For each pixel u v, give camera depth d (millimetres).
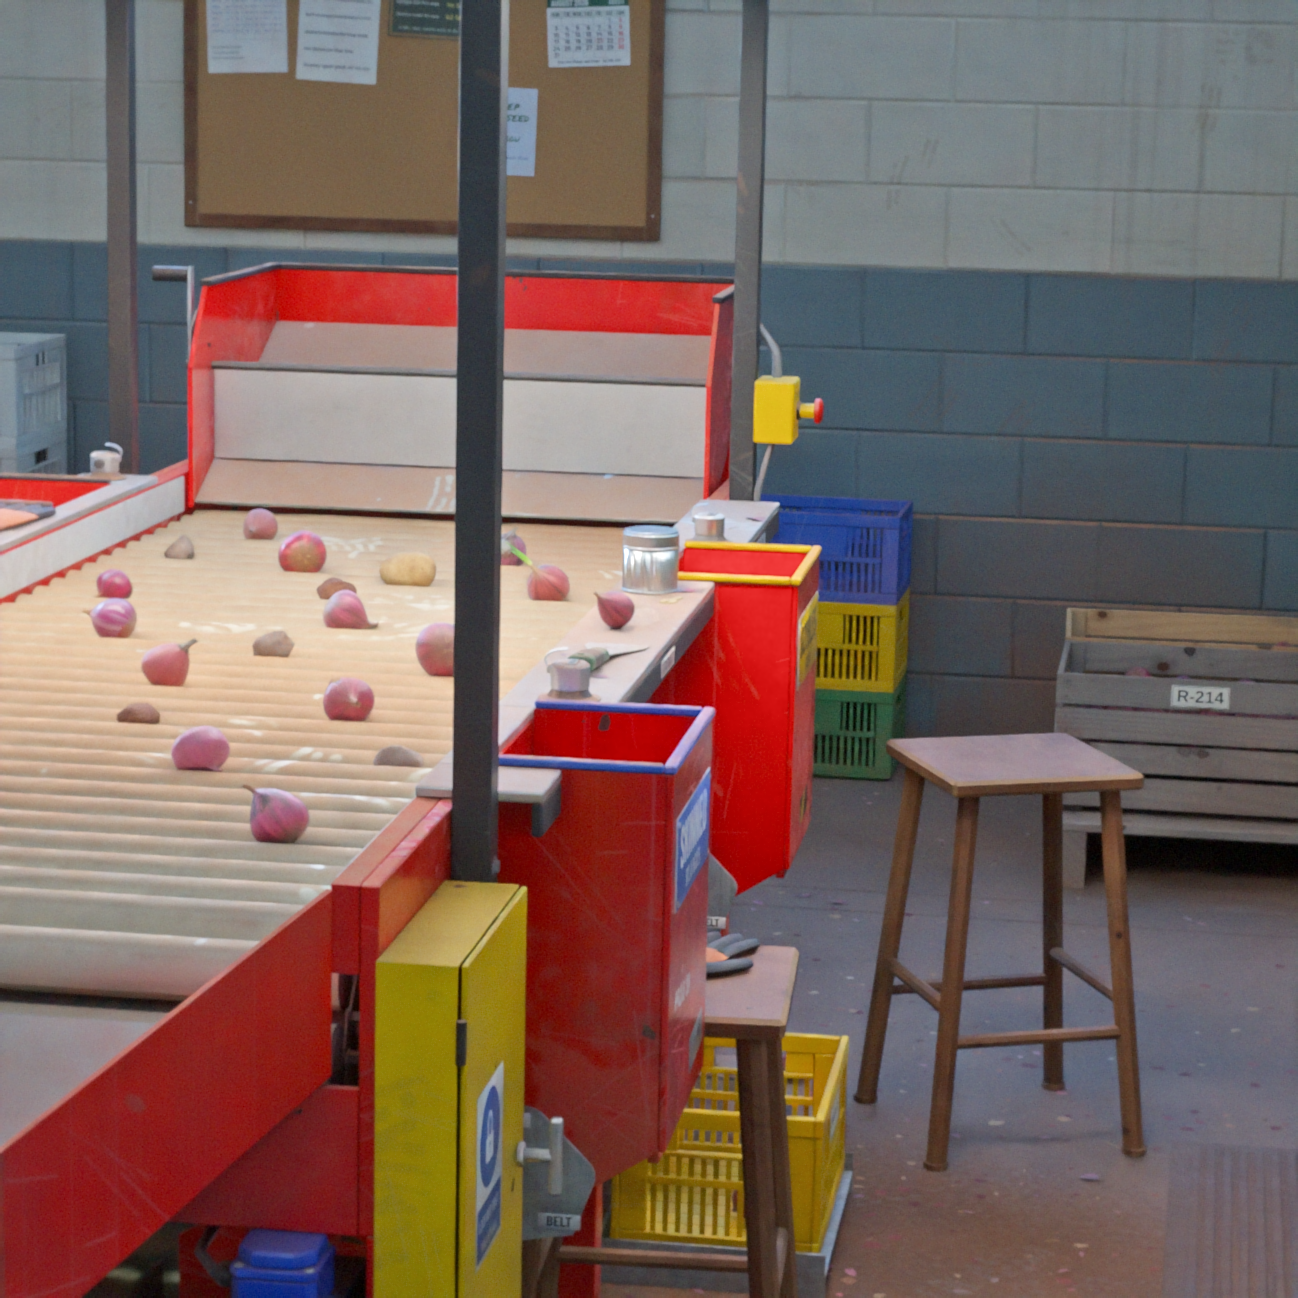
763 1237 3829
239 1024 2849
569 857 3332
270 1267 2923
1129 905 6716
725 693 4509
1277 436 7838
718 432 5536
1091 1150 5217
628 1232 4622
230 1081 2852
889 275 7907
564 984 3358
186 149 8088
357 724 3905
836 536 7698
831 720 7780
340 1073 2988
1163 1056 5713
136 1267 3754
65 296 8224
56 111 8141
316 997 2903
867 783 7771
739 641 4493
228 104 8060
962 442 7955
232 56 8034
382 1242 2939
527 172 7977
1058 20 7742
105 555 5156
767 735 4511
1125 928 5148
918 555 8021
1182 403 7858
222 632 4525
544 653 4392
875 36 7809
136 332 5411
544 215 7993
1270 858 7134
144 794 3549
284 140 8055
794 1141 4561
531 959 3358
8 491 5338
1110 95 7752
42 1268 2747
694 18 7864
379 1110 2916
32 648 4343
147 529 5371
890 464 7991
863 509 7964
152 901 3098
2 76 8145
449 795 3226
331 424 5633
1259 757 6809
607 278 5946
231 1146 2864
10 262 8230
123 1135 2783
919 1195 4996
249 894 3151
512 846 3339
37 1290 2747
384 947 2926
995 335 7895
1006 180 7823
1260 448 7852
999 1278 4667
